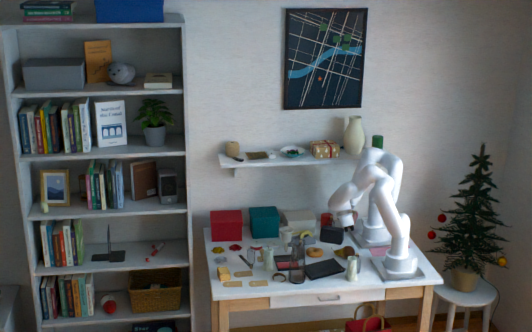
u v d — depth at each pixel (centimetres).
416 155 362.7
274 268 316.1
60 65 291.9
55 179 319.4
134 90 295.4
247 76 332.0
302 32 326.5
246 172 351.0
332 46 331.4
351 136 338.5
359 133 338.5
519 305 364.5
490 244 342.1
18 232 343.8
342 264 320.5
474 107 357.4
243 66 329.8
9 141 325.7
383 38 335.6
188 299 354.2
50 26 278.8
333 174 359.3
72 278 330.6
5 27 276.2
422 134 358.6
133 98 323.9
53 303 332.3
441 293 357.2
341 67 336.2
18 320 349.3
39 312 328.3
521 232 359.1
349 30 329.7
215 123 338.5
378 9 329.7
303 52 330.3
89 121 309.9
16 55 302.2
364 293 308.4
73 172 333.0
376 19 331.4
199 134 339.3
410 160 363.3
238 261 322.1
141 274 355.4
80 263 326.7
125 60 316.6
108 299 339.8
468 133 362.6
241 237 341.8
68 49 310.7
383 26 333.3
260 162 332.0
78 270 322.9
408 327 398.7
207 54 324.9
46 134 301.4
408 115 353.2
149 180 329.3
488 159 370.5
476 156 337.3
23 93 288.2
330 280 306.2
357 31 330.5
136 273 354.9
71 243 323.3
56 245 320.9
